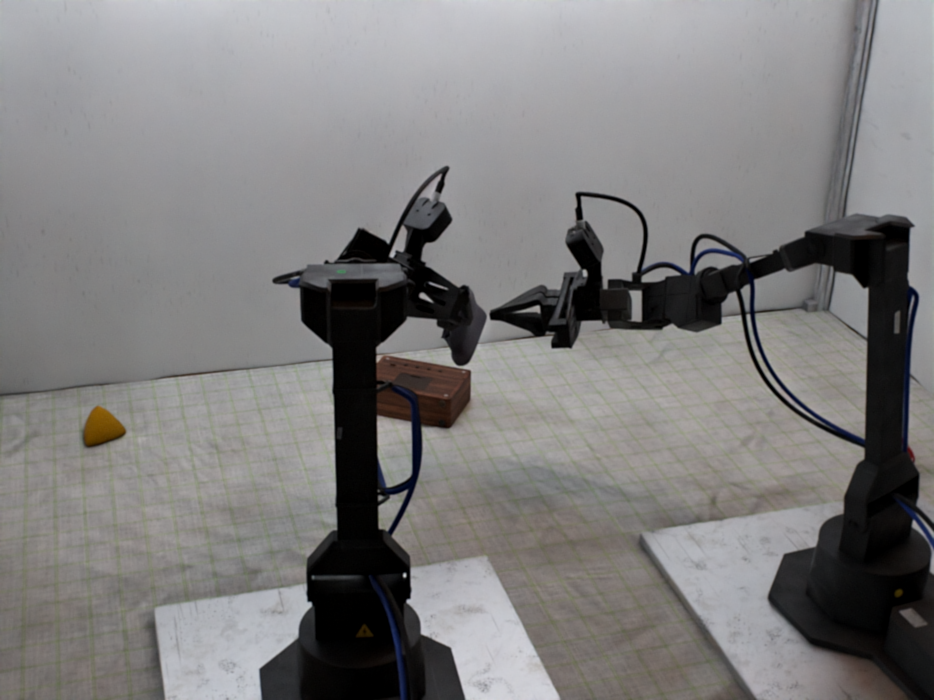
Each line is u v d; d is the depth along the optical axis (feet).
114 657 4.648
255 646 4.647
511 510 5.544
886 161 6.755
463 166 6.498
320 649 4.228
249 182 6.213
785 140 6.967
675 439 6.107
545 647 4.752
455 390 6.151
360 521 4.131
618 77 6.521
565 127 6.562
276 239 6.379
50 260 6.115
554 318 5.295
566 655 4.715
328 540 4.182
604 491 5.693
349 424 4.002
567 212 6.772
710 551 5.229
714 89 6.698
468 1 6.136
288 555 5.219
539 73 6.402
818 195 7.168
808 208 7.190
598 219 6.835
